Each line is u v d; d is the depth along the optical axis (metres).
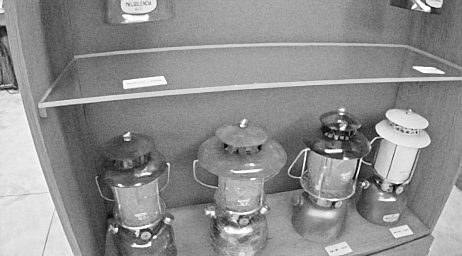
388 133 0.815
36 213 1.652
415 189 0.944
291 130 0.959
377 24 0.857
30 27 0.428
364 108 0.987
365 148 0.741
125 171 0.639
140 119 0.830
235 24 0.770
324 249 0.841
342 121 0.733
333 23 0.826
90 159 0.806
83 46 0.707
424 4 0.600
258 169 0.667
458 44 0.718
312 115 0.951
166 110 0.836
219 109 0.870
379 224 0.914
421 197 0.917
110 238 0.864
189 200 0.994
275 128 0.942
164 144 0.881
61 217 0.542
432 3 0.596
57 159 0.530
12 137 2.433
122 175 0.632
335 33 0.842
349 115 0.756
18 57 0.400
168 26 0.735
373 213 0.912
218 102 0.860
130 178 0.629
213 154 0.708
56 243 1.469
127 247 0.727
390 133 0.813
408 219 0.931
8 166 2.052
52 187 0.510
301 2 0.779
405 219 0.932
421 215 0.919
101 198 0.889
